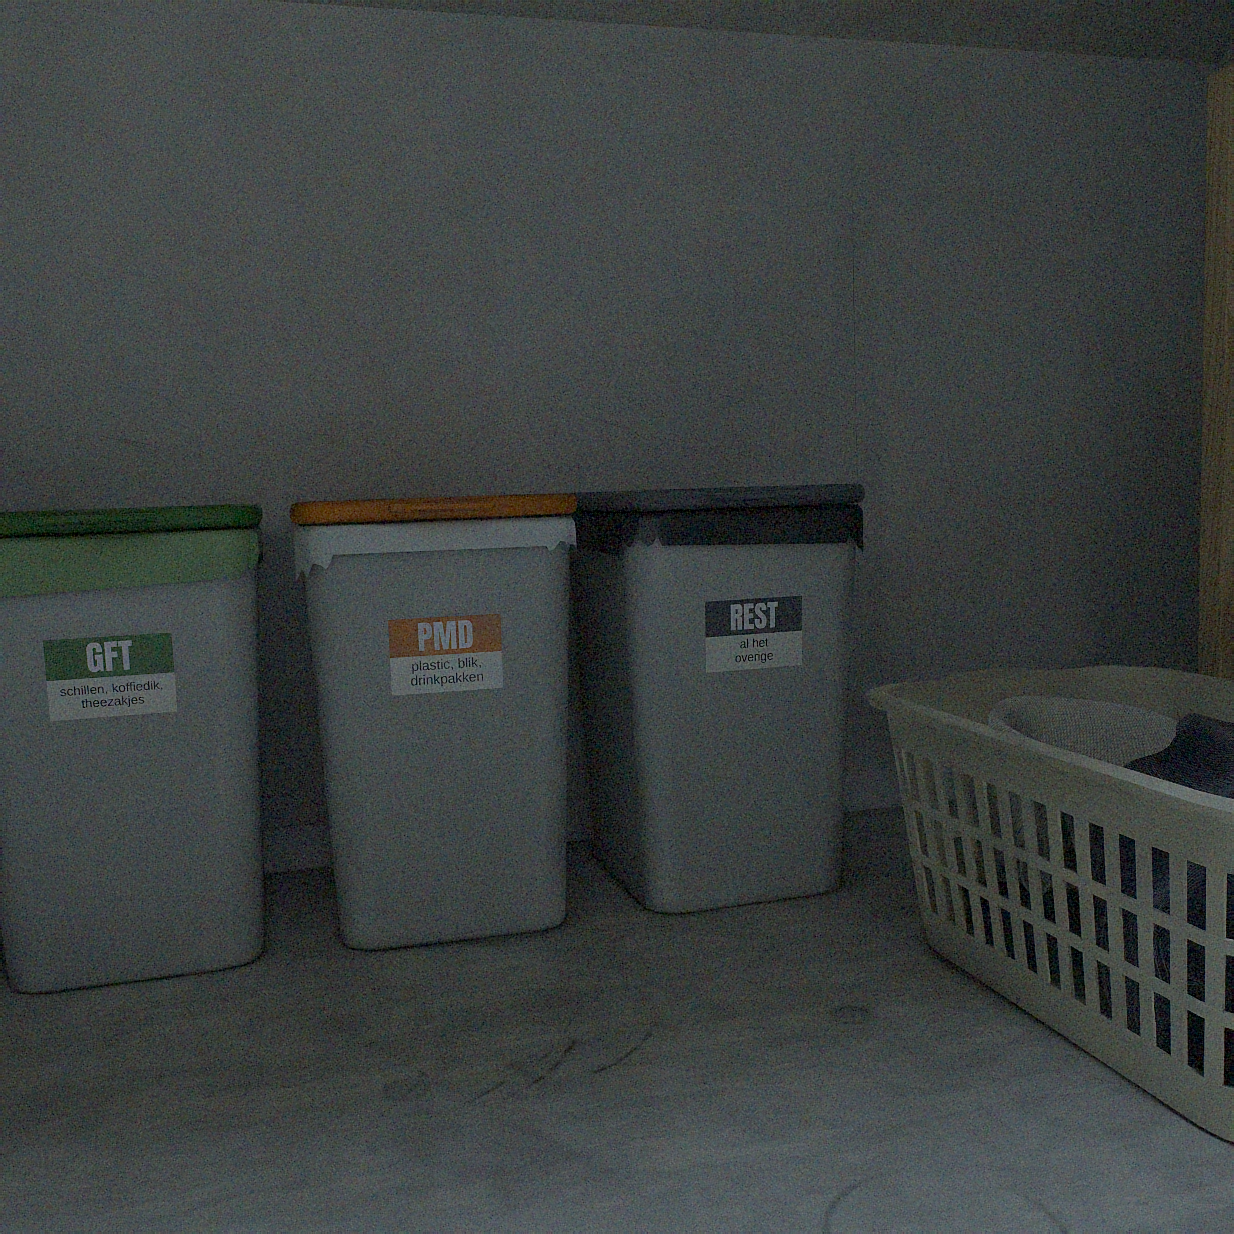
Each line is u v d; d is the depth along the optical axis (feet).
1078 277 5.567
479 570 3.898
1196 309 5.742
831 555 4.222
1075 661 5.750
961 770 3.461
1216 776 3.100
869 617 5.455
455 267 4.851
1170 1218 2.429
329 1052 3.282
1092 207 5.552
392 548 3.805
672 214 5.056
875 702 3.811
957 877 3.588
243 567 3.721
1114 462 5.705
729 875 4.267
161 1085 3.127
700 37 5.018
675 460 5.157
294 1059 3.248
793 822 4.316
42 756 3.632
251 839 3.877
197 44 4.535
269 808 4.860
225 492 4.707
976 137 5.374
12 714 3.593
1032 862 3.195
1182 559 5.850
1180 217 5.674
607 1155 2.729
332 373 4.768
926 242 5.359
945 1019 3.357
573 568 4.753
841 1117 2.859
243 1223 2.517
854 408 5.344
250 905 3.897
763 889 4.315
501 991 3.646
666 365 5.109
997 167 5.413
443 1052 3.260
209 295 4.627
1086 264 5.571
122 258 4.538
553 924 4.138
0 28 4.365
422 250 4.812
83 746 3.661
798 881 4.353
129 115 4.499
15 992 3.758
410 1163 2.723
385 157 4.744
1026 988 3.336
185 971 3.836
